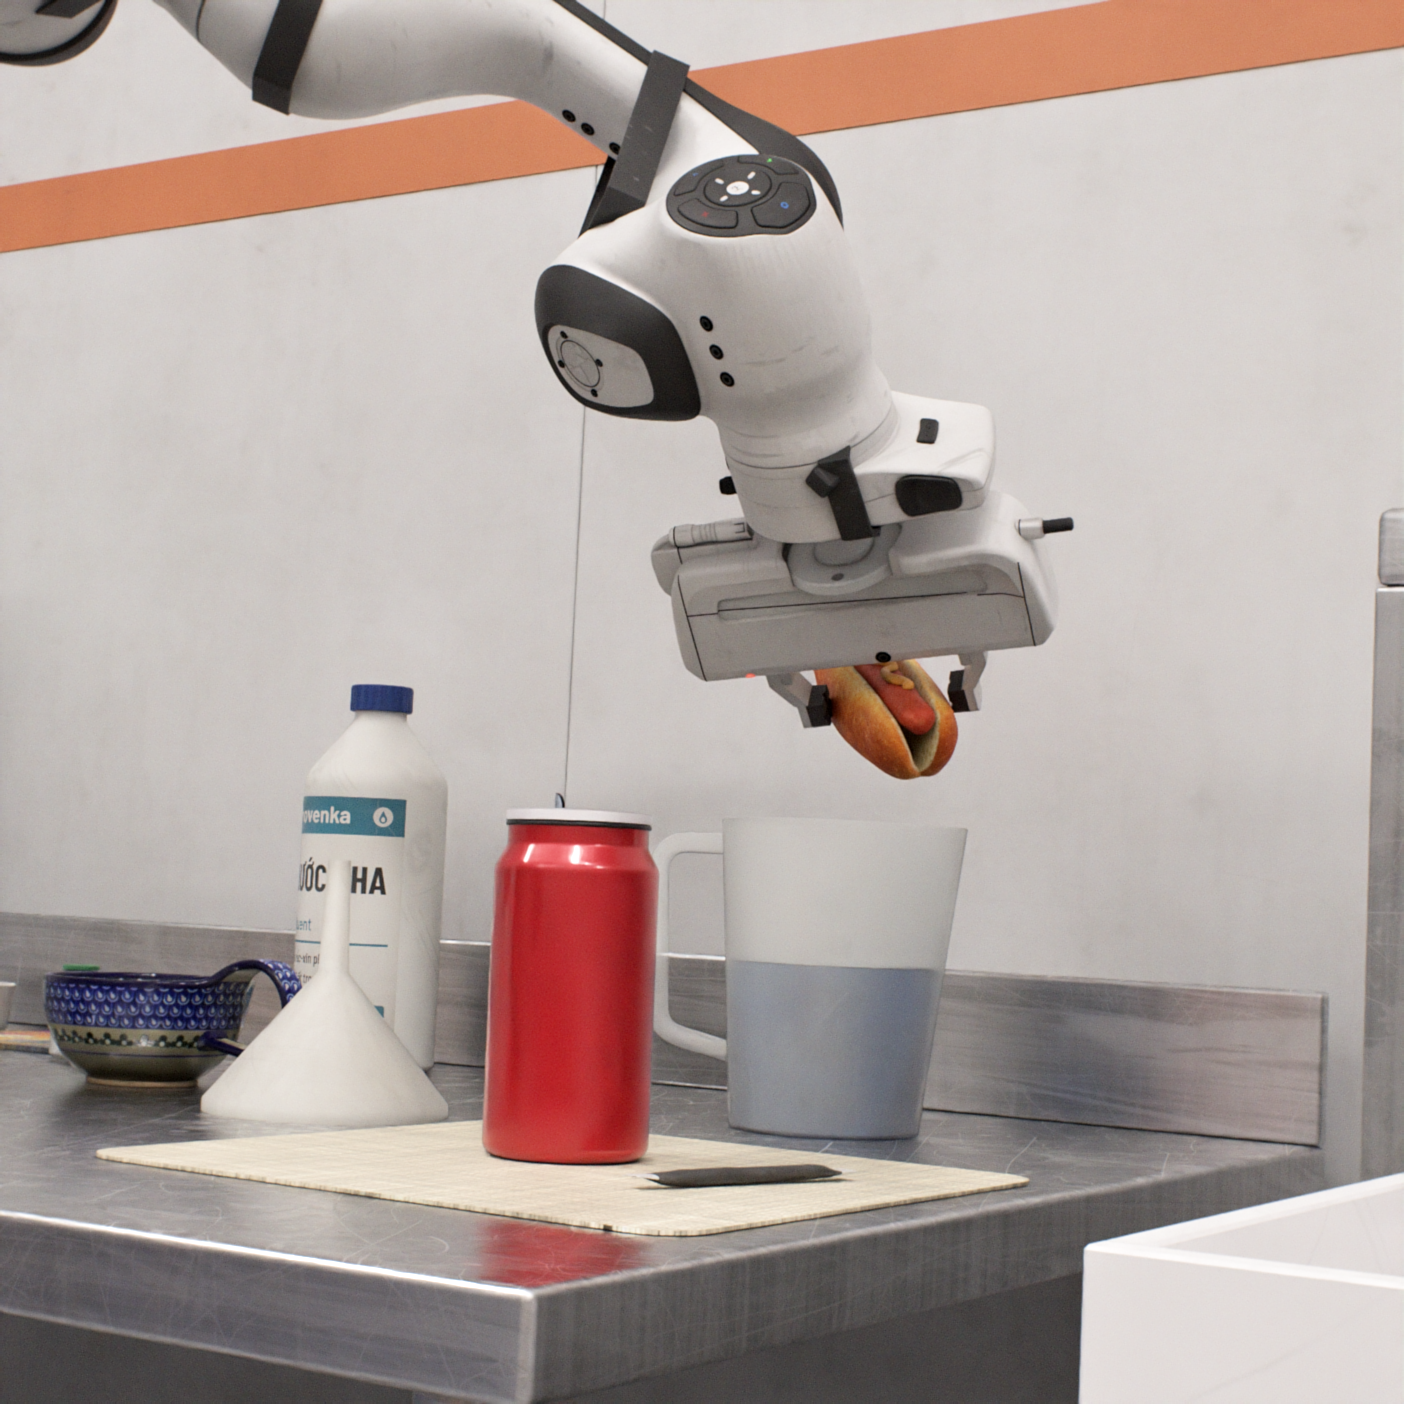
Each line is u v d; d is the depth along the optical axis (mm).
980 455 1209
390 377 1774
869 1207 924
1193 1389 401
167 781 1856
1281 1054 1295
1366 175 1399
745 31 1636
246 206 1864
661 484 1639
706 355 1175
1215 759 1416
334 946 1214
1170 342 1454
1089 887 1450
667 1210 880
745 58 1634
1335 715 1380
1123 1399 407
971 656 1295
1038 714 1478
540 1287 711
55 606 1938
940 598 1265
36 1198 848
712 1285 784
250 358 1850
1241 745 1408
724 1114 1312
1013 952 1472
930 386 1537
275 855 1792
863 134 1580
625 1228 830
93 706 1905
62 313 1964
